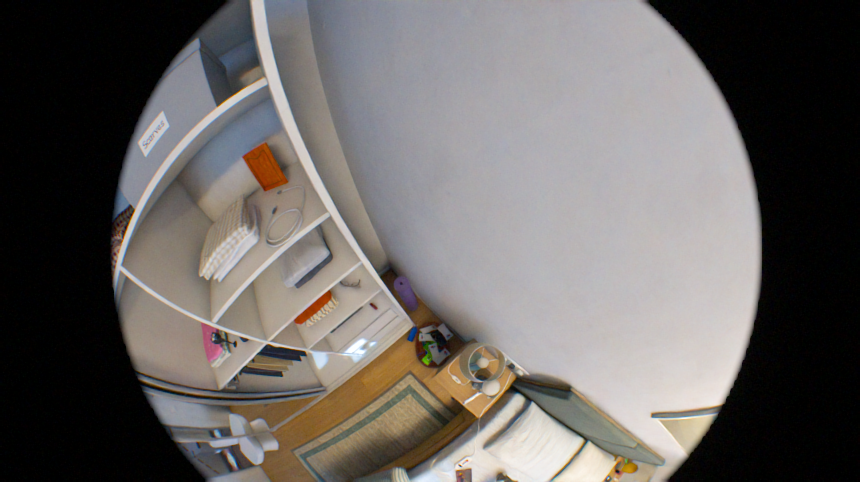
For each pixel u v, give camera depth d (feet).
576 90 0.349
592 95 0.317
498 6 0.227
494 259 1.457
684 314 0.274
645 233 0.420
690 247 0.224
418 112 1.000
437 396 4.246
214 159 0.976
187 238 0.719
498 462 1.905
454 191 1.305
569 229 0.765
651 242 0.406
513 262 1.287
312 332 2.531
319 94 1.719
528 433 2.038
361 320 3.630
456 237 1.712
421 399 4.178
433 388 4.389
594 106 0.340
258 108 1.125
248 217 1.206
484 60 0.490
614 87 0.230
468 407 2.839
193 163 0.680
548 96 0.447
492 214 1.158
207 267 0.798
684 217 0.225
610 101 0.279
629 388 0.727
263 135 1.450
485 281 1.809
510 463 1.694
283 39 0.626
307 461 2.205
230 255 1.036
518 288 1.430
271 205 1.565
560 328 1.253
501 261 1.398
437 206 1.618
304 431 3.002
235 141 1.132
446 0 0.277
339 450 2.849
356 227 4.241
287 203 1.549
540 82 0.424
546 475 1.270
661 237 0.353
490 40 0.392
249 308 1.548
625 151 0.348
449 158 1.113
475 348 2.506
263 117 1.276
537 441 1.865
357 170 2.739
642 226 0.423
